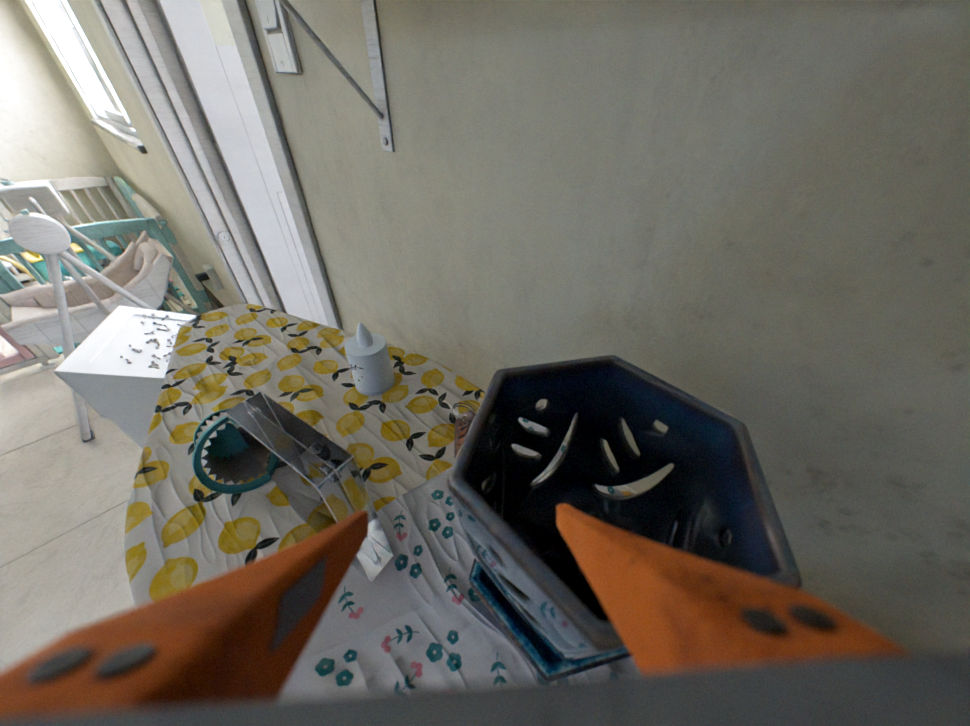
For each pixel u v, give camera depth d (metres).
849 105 0.161
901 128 0.154
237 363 0.429
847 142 0.167
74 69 1.987
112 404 0.915
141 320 1.035
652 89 0.208
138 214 2.535
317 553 0.071
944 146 0.149
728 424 0.175
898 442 0.206
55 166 2.312
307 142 0.514
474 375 0.499
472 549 0.187
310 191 0.582
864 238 0.177
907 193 0.161
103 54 1.157
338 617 0.229
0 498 1.211
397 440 0.344
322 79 0.420
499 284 0.376
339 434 0.348
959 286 0.164
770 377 0.237
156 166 1.453
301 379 0.410
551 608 0.119
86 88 2.046
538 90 0.253
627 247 0.263
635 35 0.202
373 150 0.417
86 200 2.477
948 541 0.212
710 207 0.216
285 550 0.071
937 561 0.221
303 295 1.597
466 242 0.381
